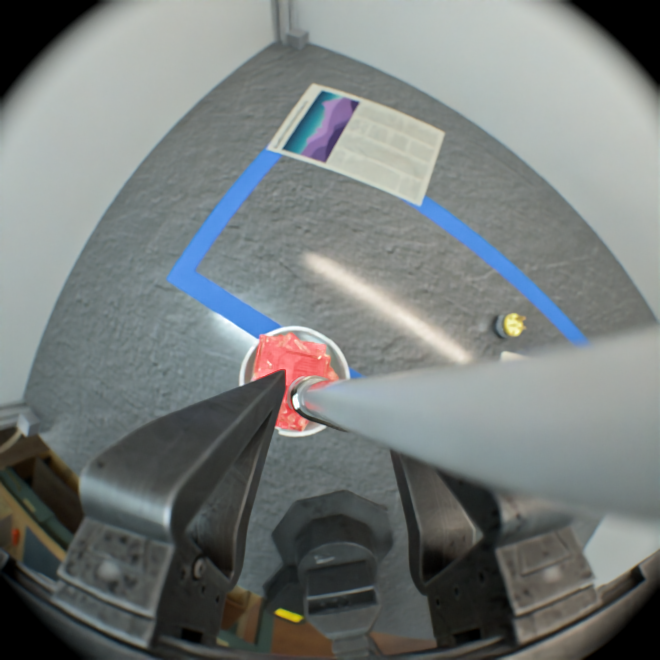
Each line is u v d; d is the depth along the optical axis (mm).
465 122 465
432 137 454
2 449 364
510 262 456
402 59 404
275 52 438
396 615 414
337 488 417
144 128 358
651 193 293
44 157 219
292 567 391
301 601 350
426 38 331
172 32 245
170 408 400
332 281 428
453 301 443
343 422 50
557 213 475
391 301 434
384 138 445
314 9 347
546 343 458
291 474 412
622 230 418
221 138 422
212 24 288
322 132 436
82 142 265
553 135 369
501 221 459
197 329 408
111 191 384
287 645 1212
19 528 442
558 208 476
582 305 471
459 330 442
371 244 435
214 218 416
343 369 259
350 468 420
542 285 462
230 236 418
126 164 377
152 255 406
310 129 435
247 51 409
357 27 365
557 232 472
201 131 419
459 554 60
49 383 377
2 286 250
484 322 447
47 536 479
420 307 438
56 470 967
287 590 349
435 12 269
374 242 436
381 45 390
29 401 369
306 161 432
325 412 61
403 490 76
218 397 72
